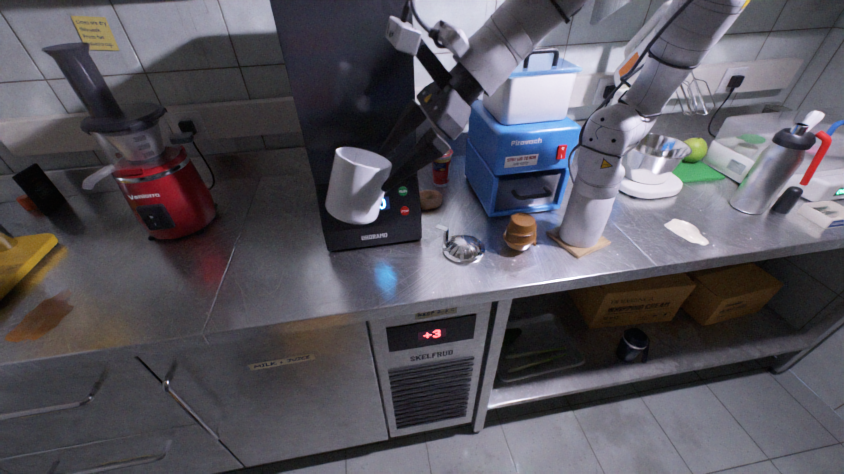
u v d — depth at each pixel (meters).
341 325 0.761
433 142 0.436
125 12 0.865
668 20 0.512
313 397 0.930
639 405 1.383
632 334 1.224
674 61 0.561
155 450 0.965
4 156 1.022
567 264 0.808
